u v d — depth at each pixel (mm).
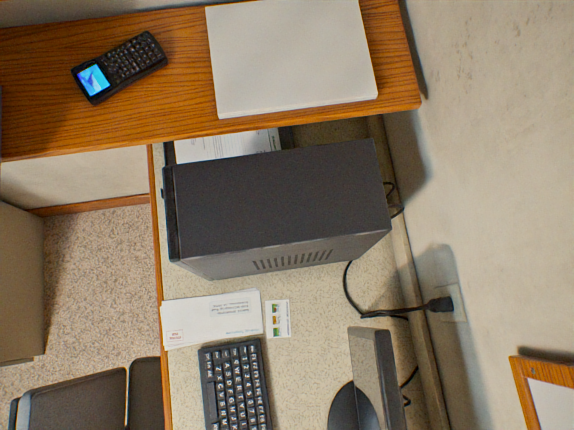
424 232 868
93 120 718
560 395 478
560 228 458
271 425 940
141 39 736
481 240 635
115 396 1156
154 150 1112
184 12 772
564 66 420
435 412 908
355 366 845
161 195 1015
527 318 544
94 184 1590
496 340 633
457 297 739
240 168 721
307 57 732
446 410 890
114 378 1162
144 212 1853
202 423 954
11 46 751
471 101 607
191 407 962
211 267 803
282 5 757
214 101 730
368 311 1018
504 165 547
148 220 1844
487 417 702
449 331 811
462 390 789
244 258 756
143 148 1352
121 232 1830
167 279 1031
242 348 973
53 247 1811
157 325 1738
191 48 754
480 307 669
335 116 730
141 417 1228
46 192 1598
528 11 462
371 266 1044
